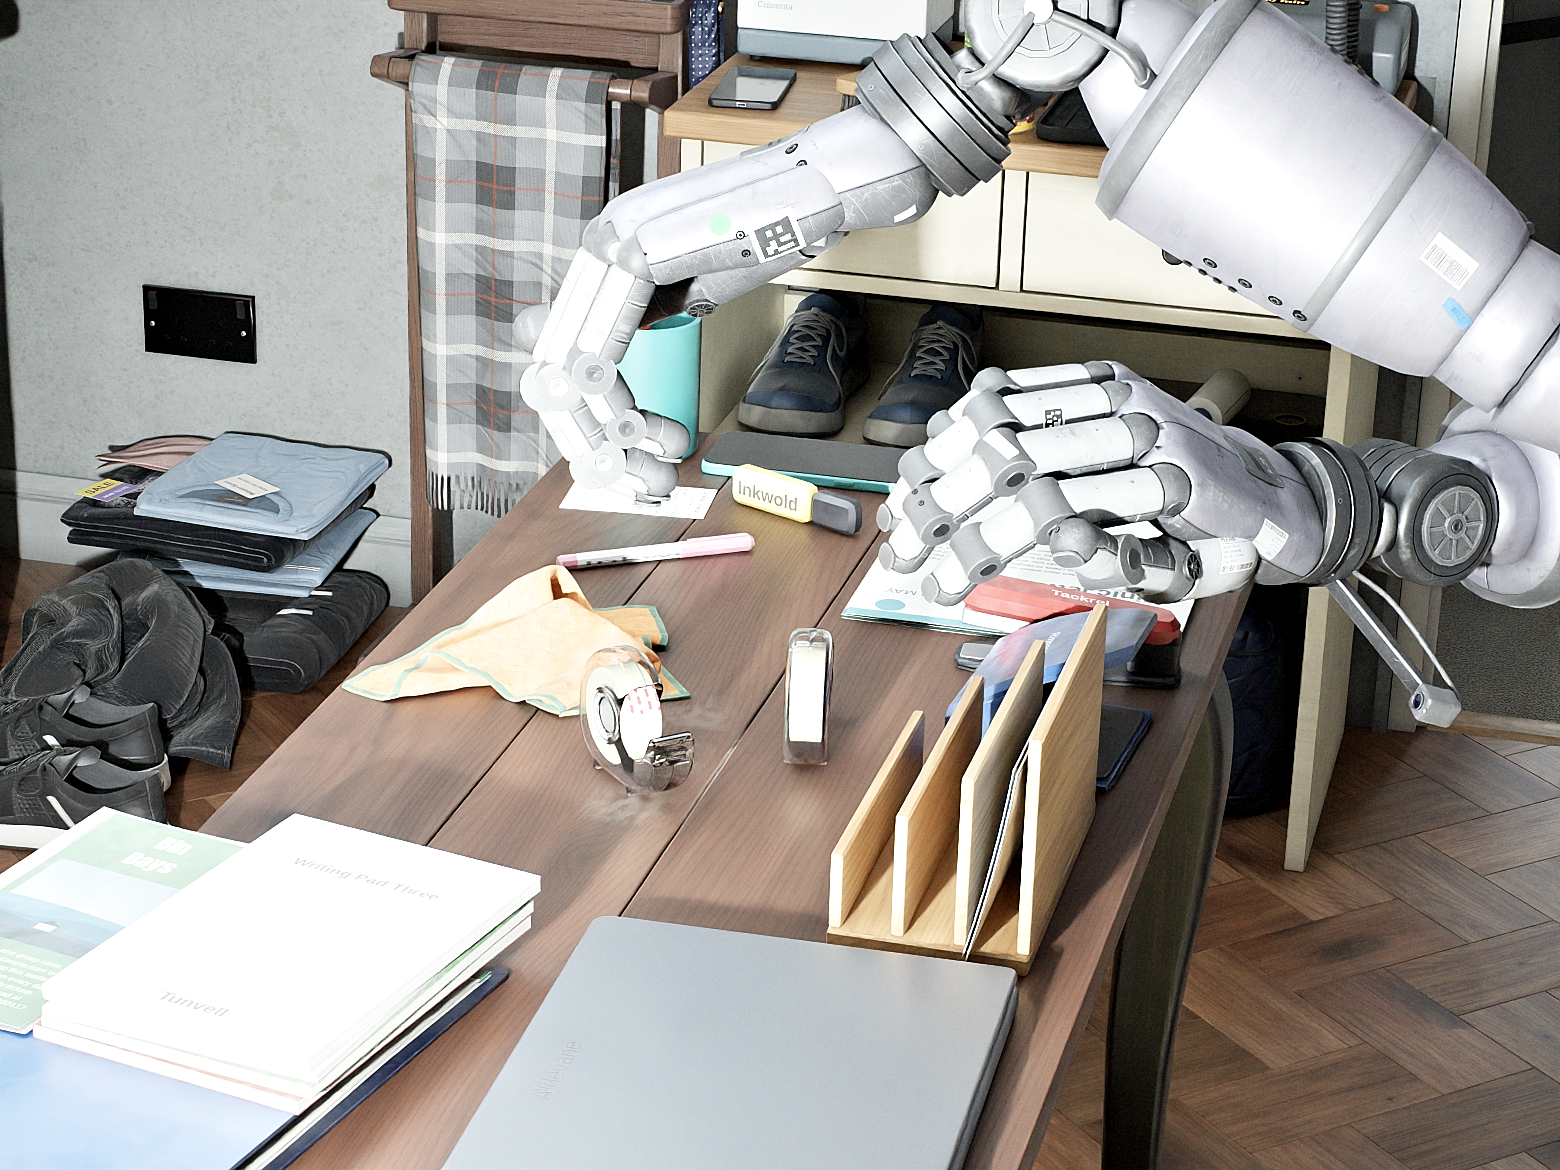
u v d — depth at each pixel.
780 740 2.042
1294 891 3.716
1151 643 2.120
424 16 3.934
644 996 1.710
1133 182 1.797
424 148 3.852
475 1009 1.733
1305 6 3.748
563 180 3.821
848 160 1.817
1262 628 3.808
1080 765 1.878
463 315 3.915
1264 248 1.789
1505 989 3.527
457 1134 1.623
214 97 4.210
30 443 4.447
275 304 4.289
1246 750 3.834
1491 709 4.180
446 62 3.828
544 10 3.849
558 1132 1.589
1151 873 2.487
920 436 3.736
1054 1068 1.696
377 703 2.075
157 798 3.667
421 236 3.895
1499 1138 3.255
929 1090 1.634
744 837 1.921
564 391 1.866
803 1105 1.618
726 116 3.590
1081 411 2.004
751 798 1.968
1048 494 1.939
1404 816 3.896
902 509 1.980
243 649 4.114
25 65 4.259
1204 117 1.773
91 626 3.872
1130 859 1.910
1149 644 2.122
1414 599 4.051
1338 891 3.719
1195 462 1.988
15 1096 1.597
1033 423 1.992
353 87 4.160
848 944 1.800
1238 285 1.821
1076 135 3.515
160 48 4.206
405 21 3.941
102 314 4.355
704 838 1.919
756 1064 1.652
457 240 3.880
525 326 1.970
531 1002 1.742
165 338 4.333
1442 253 1.776
